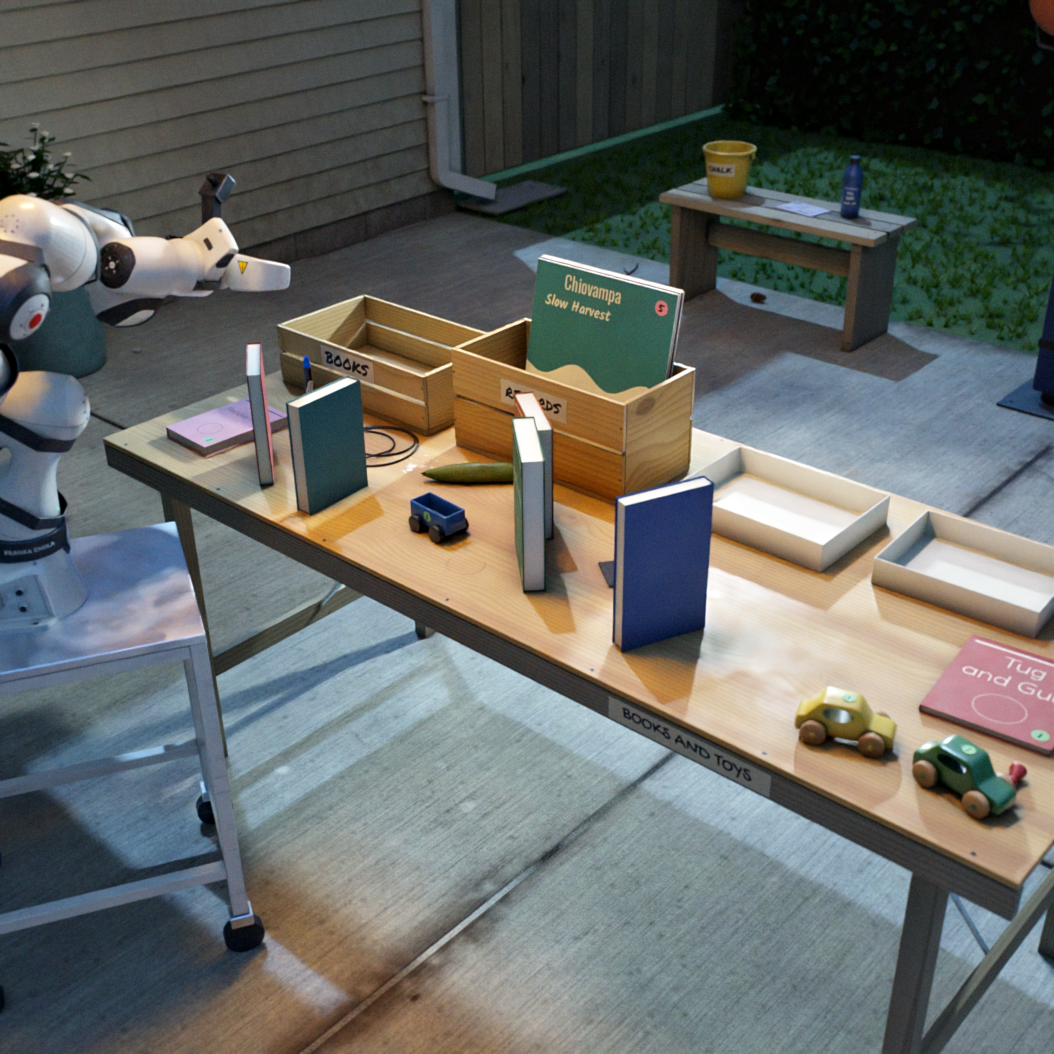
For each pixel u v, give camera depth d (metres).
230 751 2.903
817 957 2.376
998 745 1.715
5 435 1.971
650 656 1.898
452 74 6.124
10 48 4.579
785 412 4.383
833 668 1.866
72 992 2.333
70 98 4.789
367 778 2.818
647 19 7.444
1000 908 1.533
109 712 3.031
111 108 4.929
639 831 2.665
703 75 8.002
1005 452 4.104
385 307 2.834
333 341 2.840
